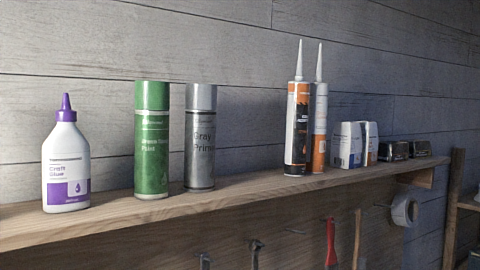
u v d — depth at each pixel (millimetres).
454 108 1694
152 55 763
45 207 575
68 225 532
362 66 1220
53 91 654
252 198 748
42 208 601
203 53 838
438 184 1666
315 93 937
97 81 700
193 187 729
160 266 796
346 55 1162
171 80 795
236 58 897
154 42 763
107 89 713
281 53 988
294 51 1017
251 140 952
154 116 652
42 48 637
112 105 722
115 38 713
